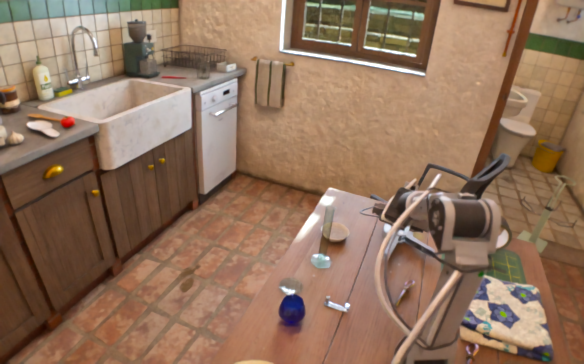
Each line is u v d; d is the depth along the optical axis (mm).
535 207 2888
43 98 1692
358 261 1033
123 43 2177
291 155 2758
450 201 491
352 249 1079
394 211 738
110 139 1539
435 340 522
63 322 1584
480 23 1850
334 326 822
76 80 1872
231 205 2600
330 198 1330
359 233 1153
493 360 748
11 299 1281
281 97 2513
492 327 792
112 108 2059
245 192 2771
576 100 3453
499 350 772
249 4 2341
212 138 2394
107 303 1716
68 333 1532
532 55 3453
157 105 1771
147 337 1572
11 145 1226
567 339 1675
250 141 2850
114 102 2062
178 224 2350
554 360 746
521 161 3791
